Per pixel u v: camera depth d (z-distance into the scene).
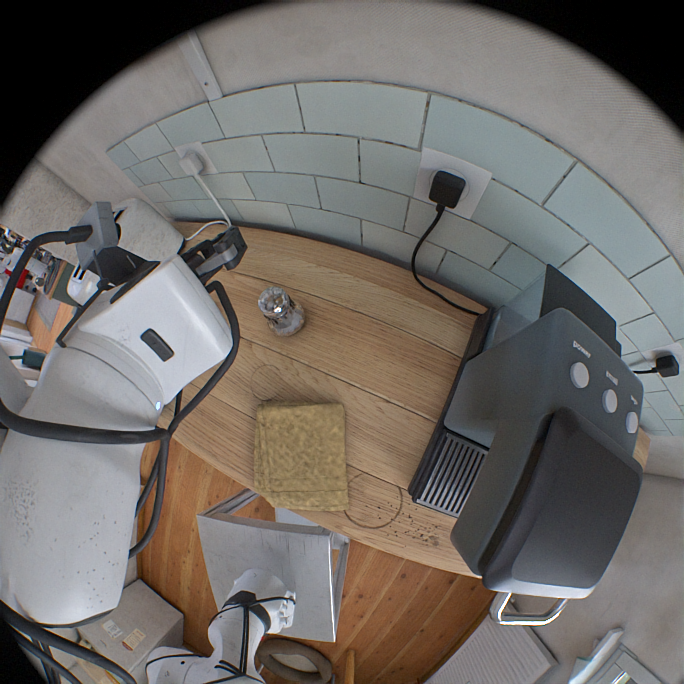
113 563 0.053
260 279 0.387
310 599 0.504
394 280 0.386
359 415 0.377
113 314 0.064
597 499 0.109
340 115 0.131
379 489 0.373
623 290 0.172
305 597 0.504
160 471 0.121
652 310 0.155
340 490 0.358
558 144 0.082
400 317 0.383
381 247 0.367
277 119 0.138
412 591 1.216
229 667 0.201
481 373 0.261
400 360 0.380
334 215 0.318
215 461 0.374
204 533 0.509
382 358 0.380
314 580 0.506
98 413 0.064
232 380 0.379
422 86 0.081
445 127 0.119
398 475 0.373
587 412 0.131
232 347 0.121
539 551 0.108
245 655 0.231
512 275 0.287
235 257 0.148
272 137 0.168
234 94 0.089
